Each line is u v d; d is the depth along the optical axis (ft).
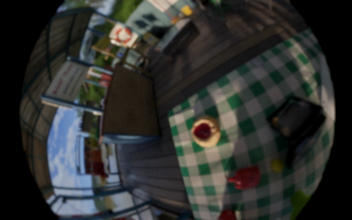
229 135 0.441
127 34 6.316
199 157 0.526
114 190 5.231
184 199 2.749
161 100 4.828
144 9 4.540
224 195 0.352
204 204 0.401
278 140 0.254
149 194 4.155
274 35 1.338
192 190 0.487
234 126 0.432
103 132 2.210
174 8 4.865
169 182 3.437
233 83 0.469
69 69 1.611
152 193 4.005
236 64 2.542
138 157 5.455
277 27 1.097
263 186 0.231
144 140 4.063
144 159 4.948
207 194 0.417
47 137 2.598
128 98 3.583
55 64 2.288
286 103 0.224
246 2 1.792
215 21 3.346
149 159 4.625
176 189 3.119
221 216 0.252
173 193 3.156
